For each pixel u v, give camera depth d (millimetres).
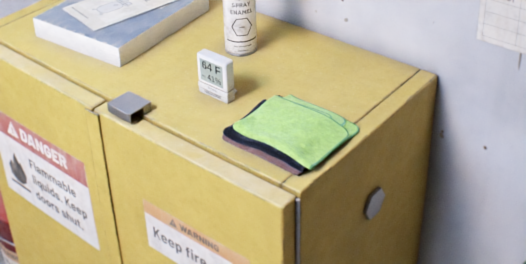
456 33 1475
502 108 1465
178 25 1727
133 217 1526
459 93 1519
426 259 1734
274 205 1224
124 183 1499
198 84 1530
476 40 1451
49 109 1589
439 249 1697
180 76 1558
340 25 1657
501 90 1453
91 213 1638
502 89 1450
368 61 1587
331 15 1663
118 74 1571
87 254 1730
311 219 1289
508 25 1394
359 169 1376
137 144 1416
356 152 1348
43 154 1683
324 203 1309
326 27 1684
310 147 1310
